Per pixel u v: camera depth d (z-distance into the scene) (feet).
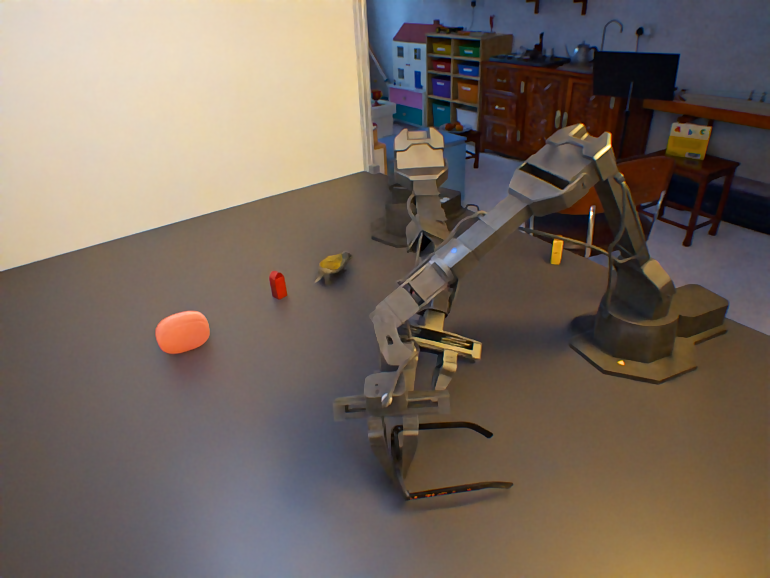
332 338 3.249
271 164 5.298
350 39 5.260
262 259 4.209
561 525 2.089
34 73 3.880
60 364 3.150
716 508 2.114
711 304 3.054
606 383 2.783
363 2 5.080
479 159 14.698
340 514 2.183
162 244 4.546
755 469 2.265
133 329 3.437
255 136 5.083
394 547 2.045
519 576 1.921
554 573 1.924
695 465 2.302
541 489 2.239
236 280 3.935
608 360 2.896
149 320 3.521
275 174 5.367
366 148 5.784
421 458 2.415
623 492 2.204
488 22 15.400
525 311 3.400
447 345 2.461
